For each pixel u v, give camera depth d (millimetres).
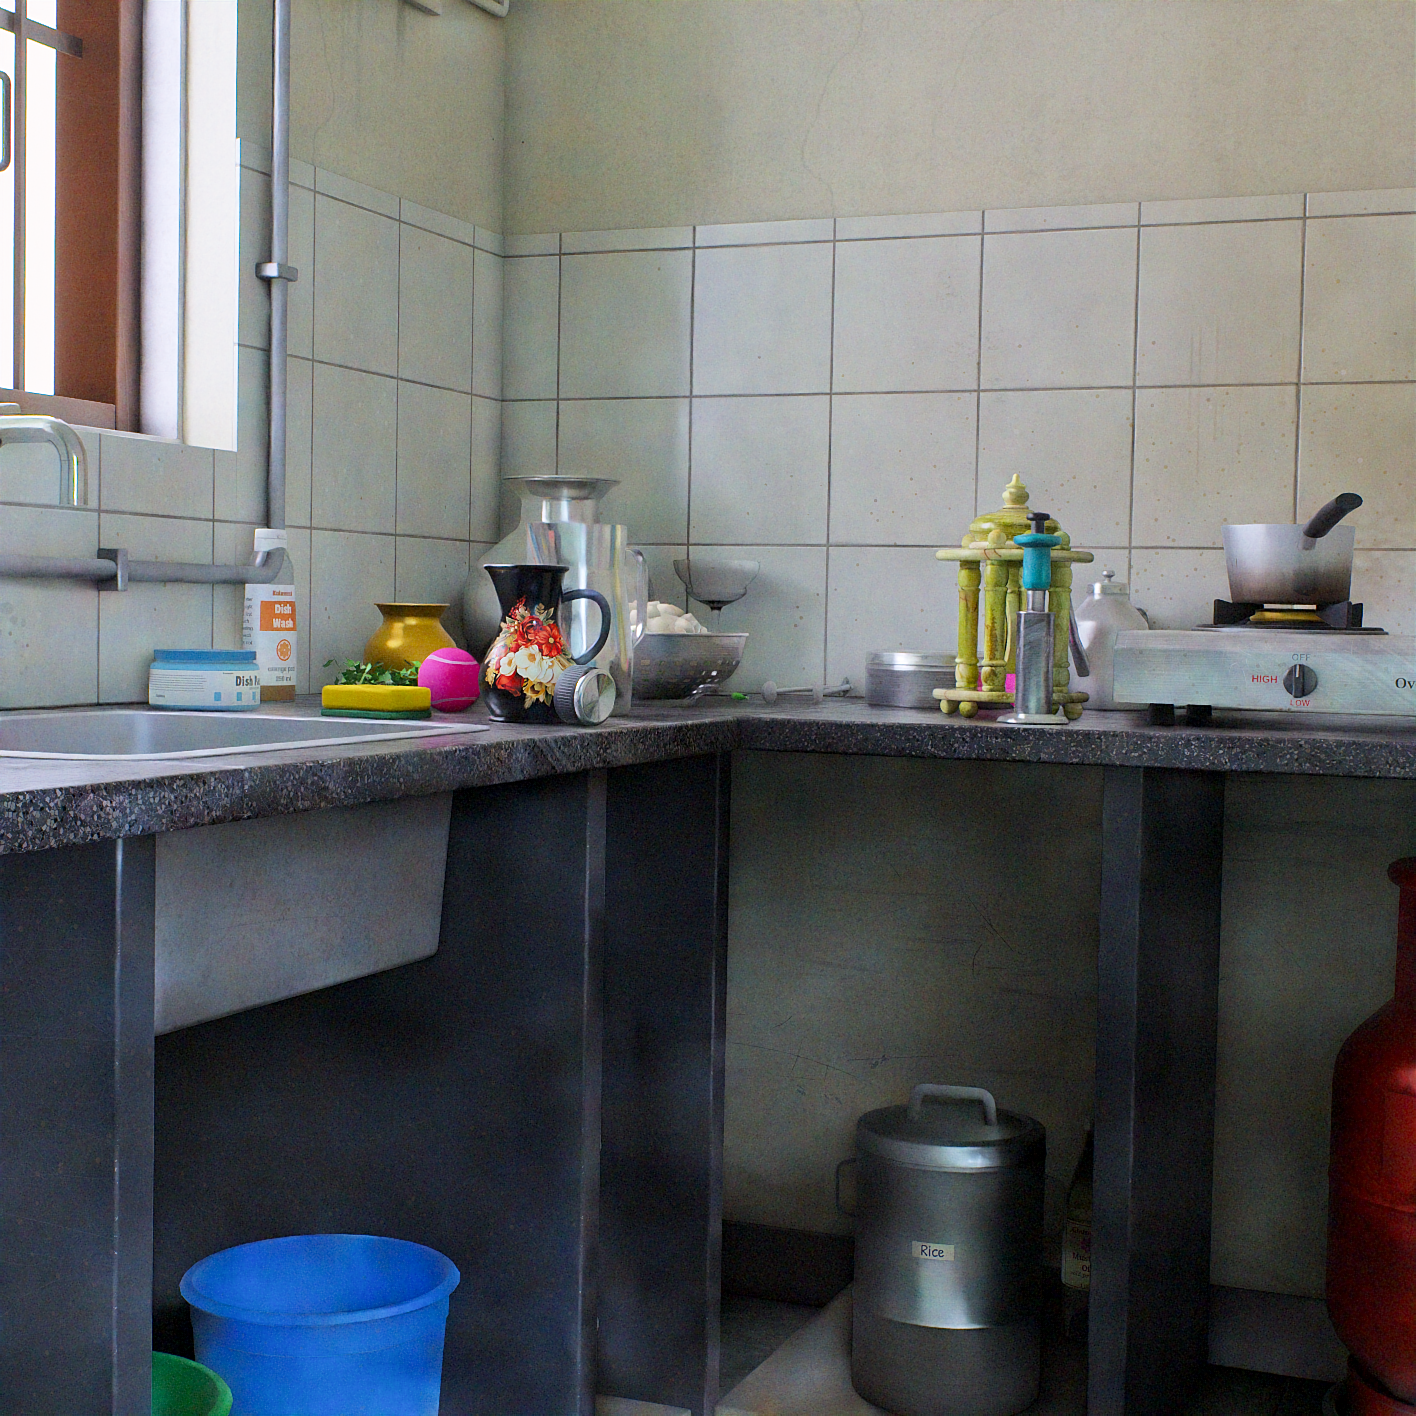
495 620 2688
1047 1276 2759
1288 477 2618
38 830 1228
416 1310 1849
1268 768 2059
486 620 2698
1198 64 2647
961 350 2766
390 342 2729
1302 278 2604
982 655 2537
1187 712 2478
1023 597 2285
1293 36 2604
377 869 1788
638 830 2344
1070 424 2716
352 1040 2103
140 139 2445
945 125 2769
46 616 2131
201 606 2372
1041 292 2724
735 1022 2921
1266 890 2651
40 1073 1378
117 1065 1356
